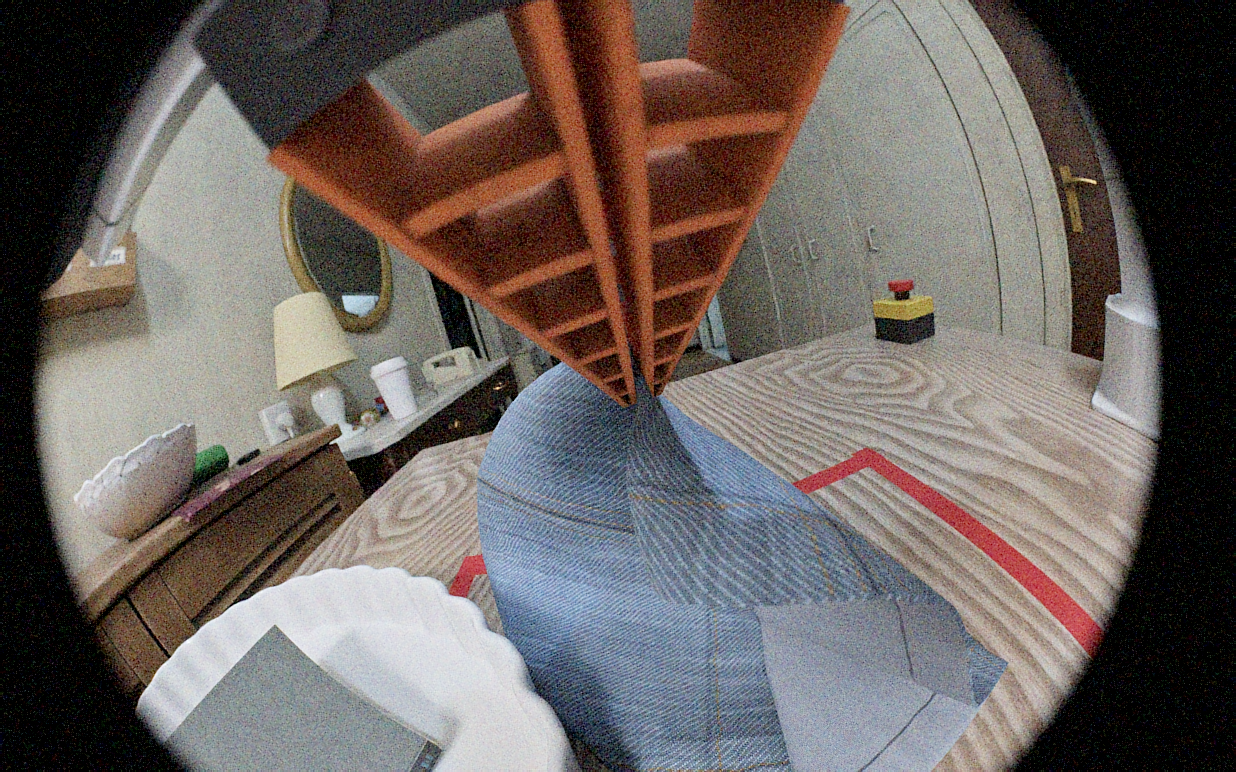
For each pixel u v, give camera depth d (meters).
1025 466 0.079
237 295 0.447
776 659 0.084
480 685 0.097
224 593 0.145
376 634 0.126
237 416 0.423
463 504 0.282
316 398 0.548
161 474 0.125
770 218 1.757
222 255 0.393
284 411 0.541
